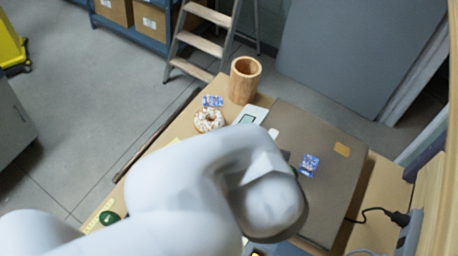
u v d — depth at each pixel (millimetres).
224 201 260
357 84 2101
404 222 656
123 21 2287
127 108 2028
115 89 2114
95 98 2042
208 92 1010
